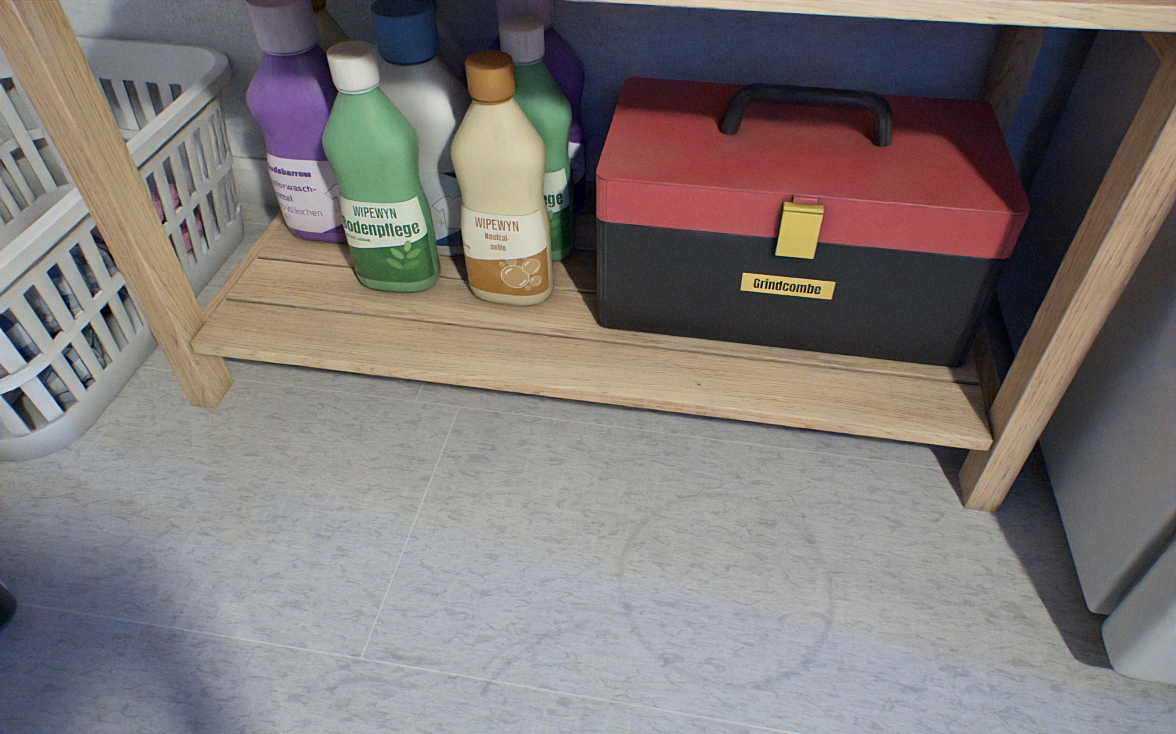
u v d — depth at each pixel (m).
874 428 0.788
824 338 0.843
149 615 0.762
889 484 0.860
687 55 0.986
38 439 0.874
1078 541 0.750
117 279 0.918
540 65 0.831
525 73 0.825
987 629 0.744
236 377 0.983
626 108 0.852
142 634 0.749
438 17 1.008
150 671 0.724
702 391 0.821
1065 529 0.778
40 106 0.689
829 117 0.834
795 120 0.830
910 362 0.846
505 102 0.766
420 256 0.901
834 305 0.812
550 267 0.905
